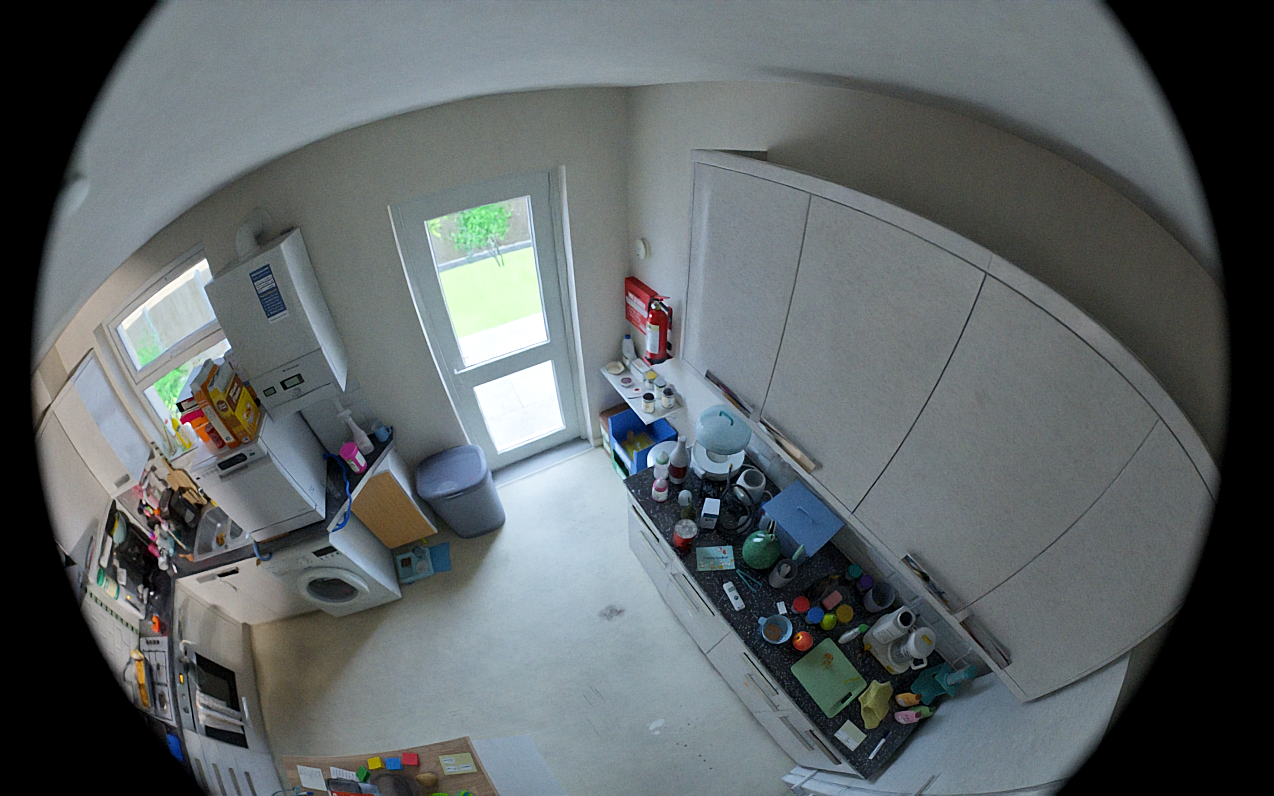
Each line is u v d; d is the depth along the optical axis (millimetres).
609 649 1764
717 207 975
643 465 2369
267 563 1155
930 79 336
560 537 2362
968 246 435
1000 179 482
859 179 839
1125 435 198
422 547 2214
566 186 1755
